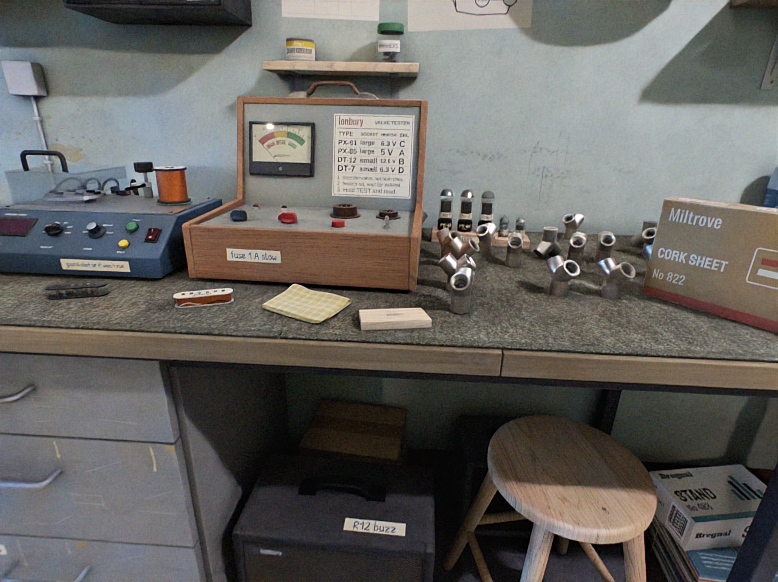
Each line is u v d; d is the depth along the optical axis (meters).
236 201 0.811
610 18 0.898
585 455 0.829
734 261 0.579
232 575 0.849
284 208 0.794
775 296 0.553
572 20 0.903
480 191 1.037
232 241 0.652
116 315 0.565
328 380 1.249
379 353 0.512
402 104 0.786
